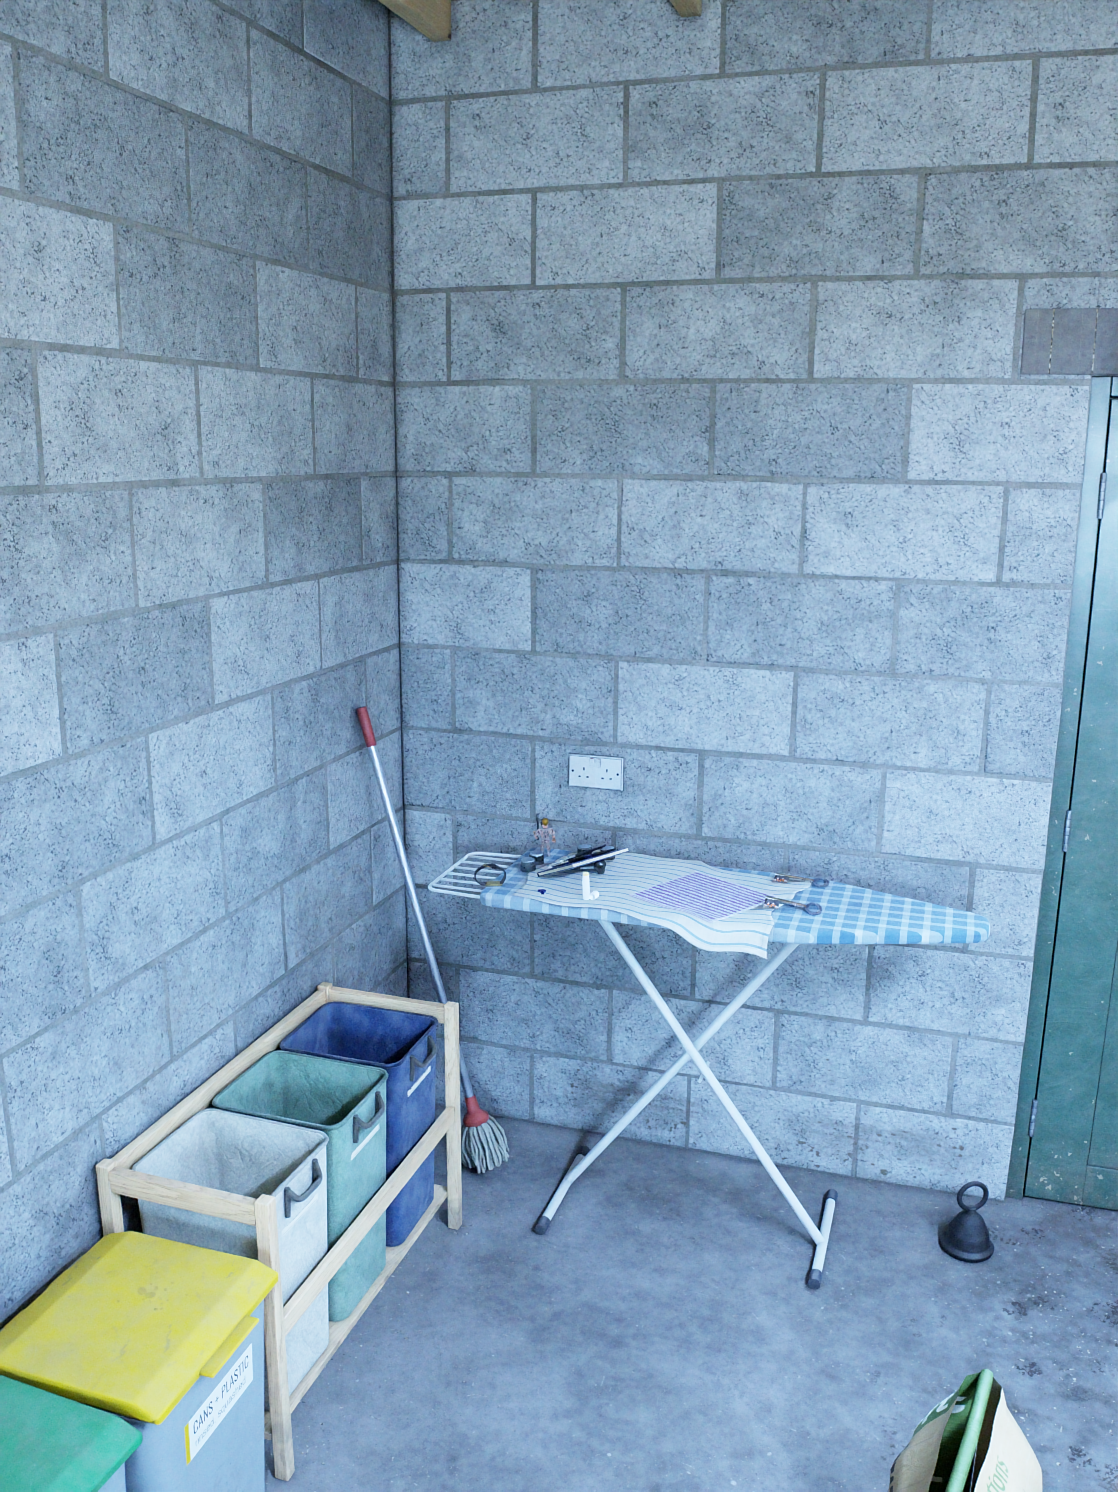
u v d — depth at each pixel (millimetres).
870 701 2957
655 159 2829
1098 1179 3071
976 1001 3038
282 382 2640
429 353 3103
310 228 2689
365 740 3095
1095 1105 3038
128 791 2254
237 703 2581
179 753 2396
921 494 2815
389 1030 2930
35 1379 1789
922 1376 2530
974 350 2711
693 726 3107
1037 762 2867
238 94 2384
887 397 2791
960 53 2584
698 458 2955
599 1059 3404
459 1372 2541
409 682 3324
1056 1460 2301
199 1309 1943
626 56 2796
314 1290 2309
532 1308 2740
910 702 2928
